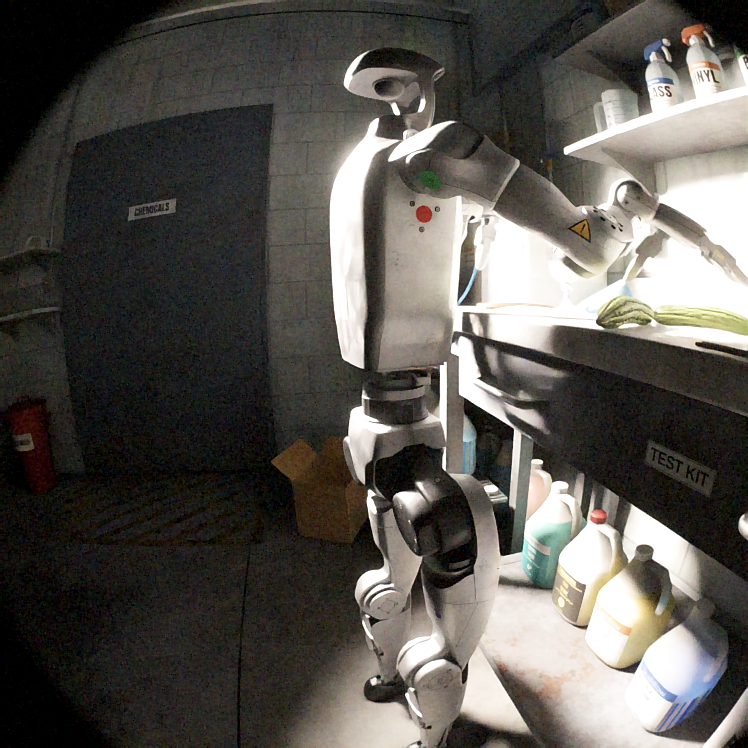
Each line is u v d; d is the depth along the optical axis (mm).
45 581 1019
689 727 474
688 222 451
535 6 1179
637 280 1073
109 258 1792
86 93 1450
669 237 495
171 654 901
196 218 1898
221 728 688
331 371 2342
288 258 2142
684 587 932
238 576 1341
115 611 1010
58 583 1040
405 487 560
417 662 578
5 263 1435
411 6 1882
